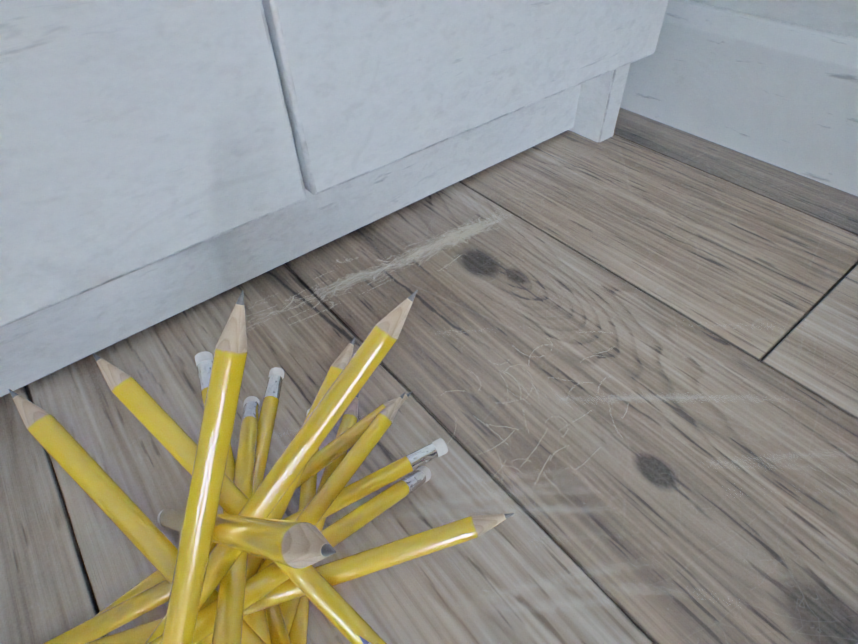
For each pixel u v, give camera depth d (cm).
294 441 14.2
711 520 22.0
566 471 23.8
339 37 23.0
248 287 33.4
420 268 34.2
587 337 29.5
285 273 34.3
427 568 21.0
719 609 19.6
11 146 17.6
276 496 14.2
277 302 32.3
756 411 25.7
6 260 19.4
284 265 34.9
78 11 16.8
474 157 40.5
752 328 29.7
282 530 8.8
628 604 19.8
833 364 27.7
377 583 20.6
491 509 22.6
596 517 22.2
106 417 26.6
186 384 27.9
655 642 19.0
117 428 26.1
